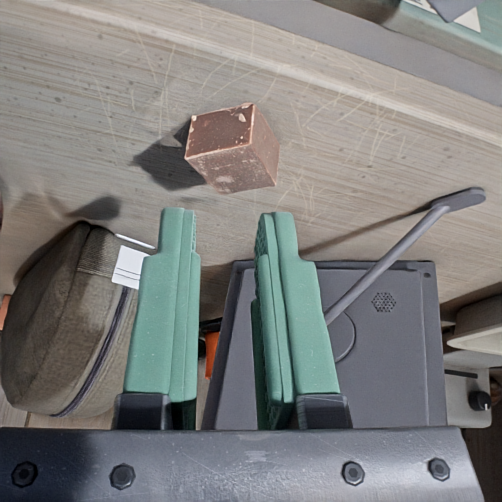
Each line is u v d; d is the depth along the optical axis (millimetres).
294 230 144
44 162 253
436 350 285
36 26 161
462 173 221
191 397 102
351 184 242
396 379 272
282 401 103
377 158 218
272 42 173
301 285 126
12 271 466
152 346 108
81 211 310
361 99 182
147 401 97
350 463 84
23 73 186
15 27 162
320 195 257
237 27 171
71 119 213
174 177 255
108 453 81
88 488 76
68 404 343
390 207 260
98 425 649
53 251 341
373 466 84
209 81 181
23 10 154
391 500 80
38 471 77
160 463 80
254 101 190
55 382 318
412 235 252
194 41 164
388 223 279
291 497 79
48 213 319
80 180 269
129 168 251
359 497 80
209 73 177
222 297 470
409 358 278
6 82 192
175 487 78
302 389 104
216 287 440
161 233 137
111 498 75
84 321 308
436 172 223
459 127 191
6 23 160
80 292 305
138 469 79
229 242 333
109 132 221
